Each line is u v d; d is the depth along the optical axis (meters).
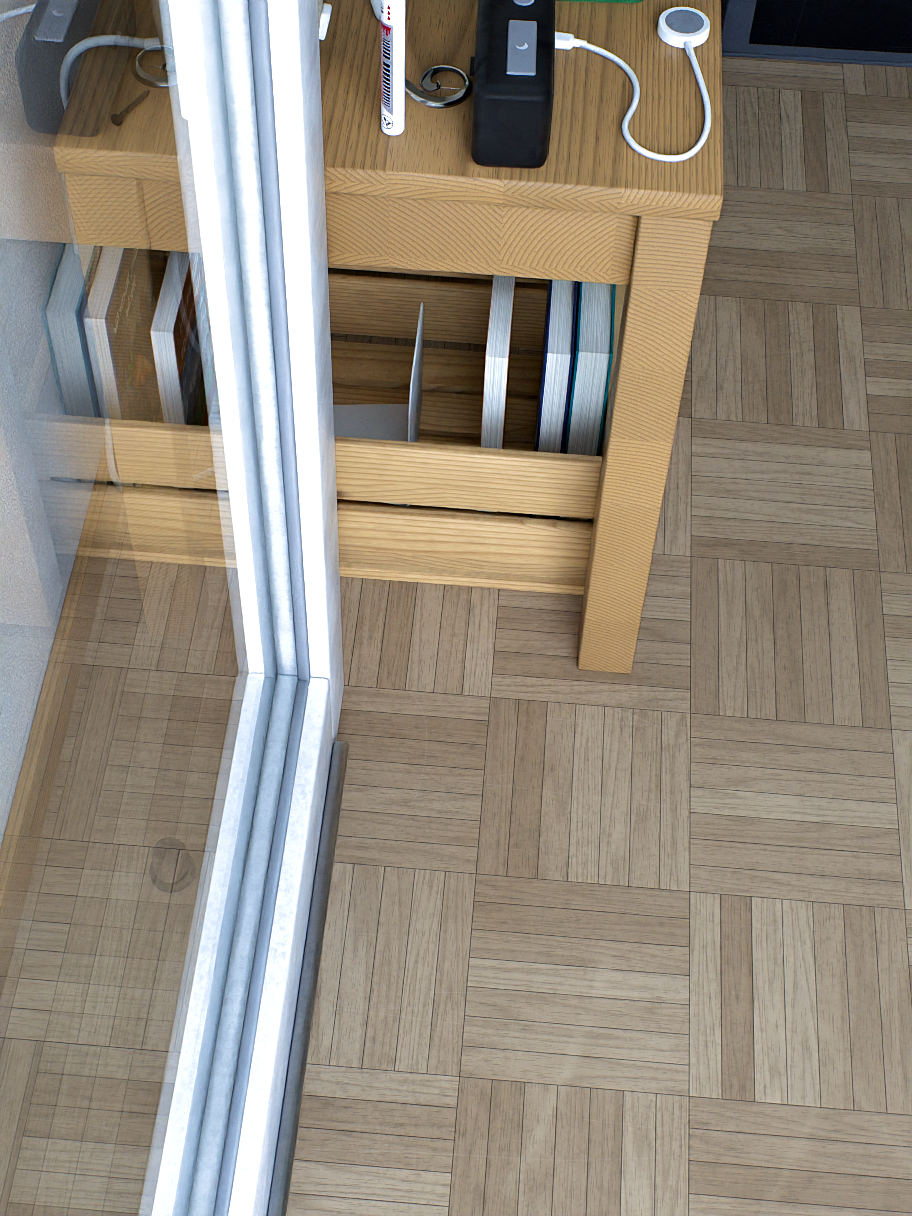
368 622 1.517
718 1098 1.282
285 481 1.143
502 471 1.415
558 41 1.163
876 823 1.417
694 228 1.114
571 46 1.164
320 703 1.319
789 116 1.919
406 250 1.162
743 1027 1.314
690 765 1.443
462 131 1.118
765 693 1.486
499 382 1.447
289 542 1.192
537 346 1.670
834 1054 1.304
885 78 1.961
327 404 1.163
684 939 1.354
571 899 1.371
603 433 1.467
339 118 1.122
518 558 1.500
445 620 1.520
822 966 1.344
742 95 1.937
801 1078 1.292
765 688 1.489
